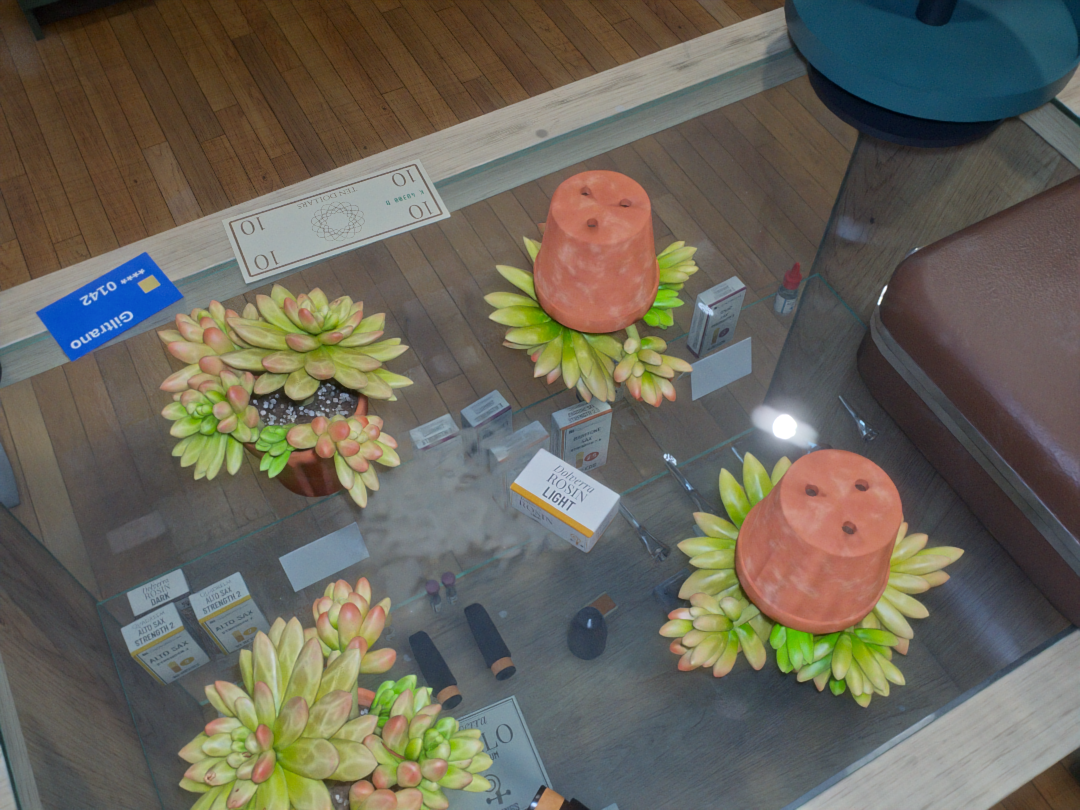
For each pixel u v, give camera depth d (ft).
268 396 1.909
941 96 2.321
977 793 1.727
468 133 2.599
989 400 1.812
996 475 1.871
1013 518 1.882
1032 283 1.924
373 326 1.872
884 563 1.547
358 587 1.561
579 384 2.077
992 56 2.477
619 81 2.716
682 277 2.081
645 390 1.971
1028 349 1.838
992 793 1.728
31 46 7.531
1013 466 1.821
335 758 1.314
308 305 1.784
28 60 7.444
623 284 1.895
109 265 2.345
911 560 1.729
